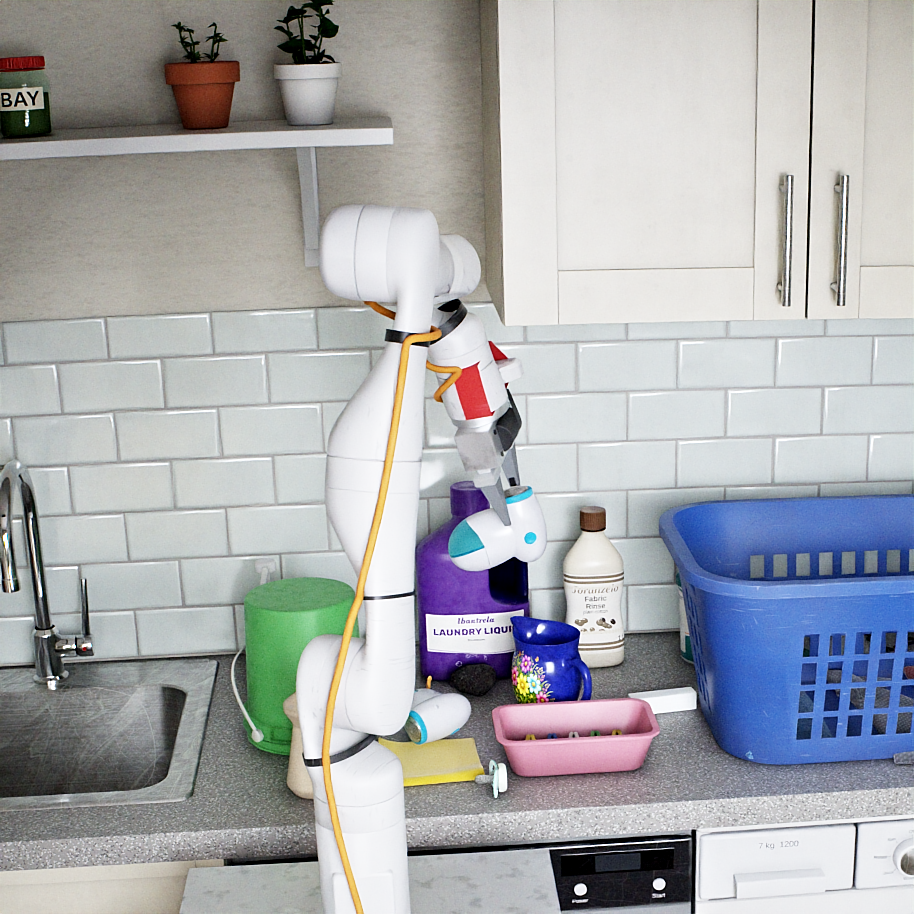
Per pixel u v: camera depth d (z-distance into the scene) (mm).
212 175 2424
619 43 2130
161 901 2213
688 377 2628
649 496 2691
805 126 2194
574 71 2136
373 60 2396
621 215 2213
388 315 1723
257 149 2420
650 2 2116
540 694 2411
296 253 2484
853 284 2282
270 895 1926
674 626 2780
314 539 2642
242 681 2591
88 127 2373
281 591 2351
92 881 2189
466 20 2393
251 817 2168
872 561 2785
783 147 2200
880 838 2349
